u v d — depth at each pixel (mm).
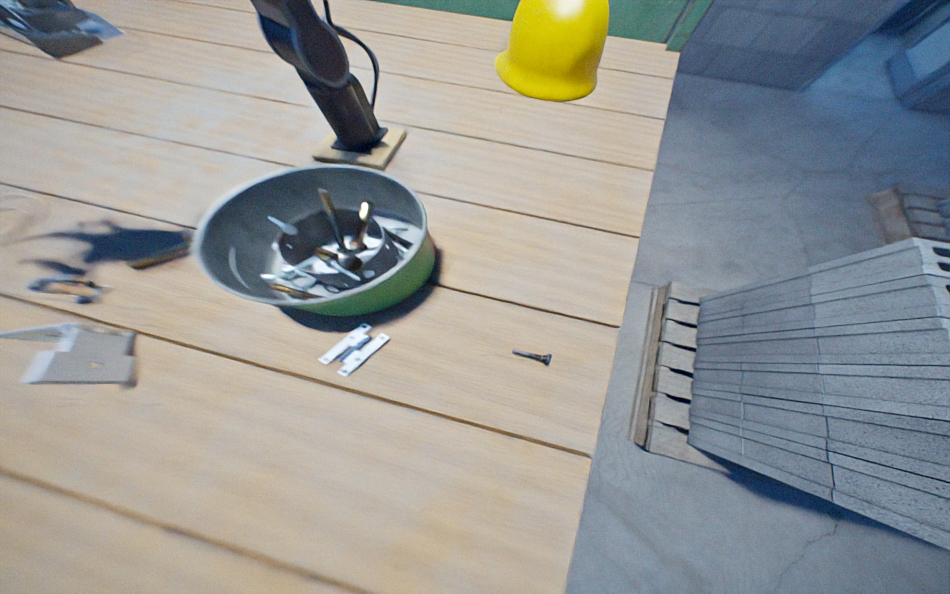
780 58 1833
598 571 839
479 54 520
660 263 1324
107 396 252
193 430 242
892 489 459
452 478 231
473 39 544
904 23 2397
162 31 530
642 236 1391
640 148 416
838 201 1526
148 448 235
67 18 485
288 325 285
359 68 495
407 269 241
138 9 565
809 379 634
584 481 233
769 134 1765
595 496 920
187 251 320
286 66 488
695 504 917
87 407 248
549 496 227
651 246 1365
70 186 358
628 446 986
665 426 1017
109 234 328
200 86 459
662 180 1565
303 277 308
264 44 518
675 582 833
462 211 355
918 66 1928
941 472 418
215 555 207
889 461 471
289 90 458
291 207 301
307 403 254
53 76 460
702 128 1775
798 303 723
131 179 366
